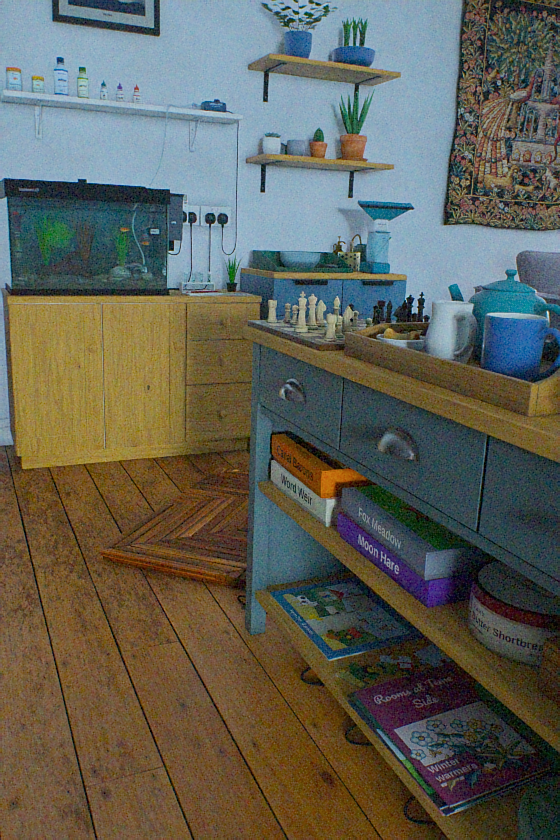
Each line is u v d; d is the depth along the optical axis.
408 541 1.152
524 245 4.119
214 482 2.742
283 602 1.691
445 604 1.149
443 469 1.010
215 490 2.657
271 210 3.471
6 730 1.414
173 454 3.179
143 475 2.912
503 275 4.112
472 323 1.036
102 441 2.977
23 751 1.359
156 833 1.186
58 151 3.037
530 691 0.933
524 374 0.963
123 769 1.324
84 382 2.896
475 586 1.049
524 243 4.115
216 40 3.179
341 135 3.376
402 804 1.266
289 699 1.542
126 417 3.001
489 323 0.972
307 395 1.396
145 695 1.537
